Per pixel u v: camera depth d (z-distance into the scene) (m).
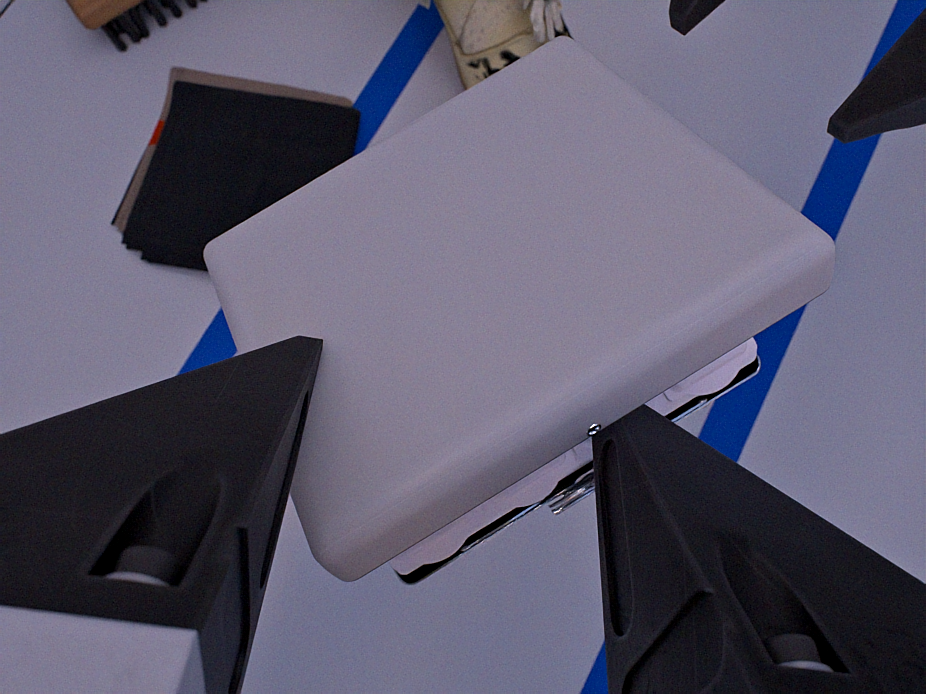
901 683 0.064
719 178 0.111
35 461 0.070
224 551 0.064
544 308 0.107
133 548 0.061
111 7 0.438
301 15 0.469
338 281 0.123
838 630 0.070
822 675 0.063
